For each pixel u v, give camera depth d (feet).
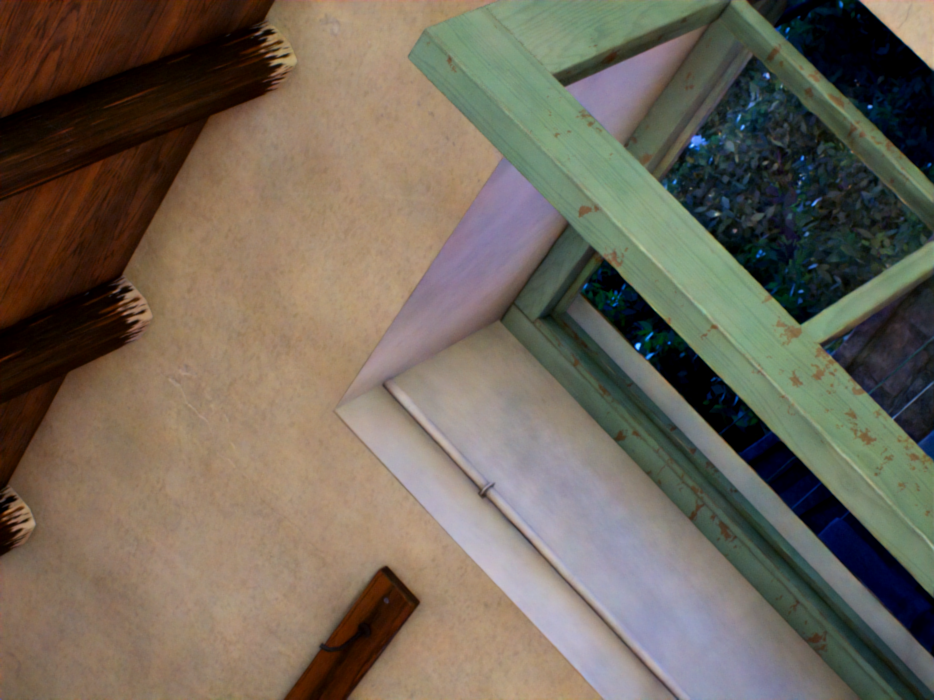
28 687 13.704
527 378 12.371
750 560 12.111
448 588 11.603
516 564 11.557
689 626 11.799
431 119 10.775
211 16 10.716
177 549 12.601
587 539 11.861
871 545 33.190
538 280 12.321
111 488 12.745
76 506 12.954
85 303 11.959
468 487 11.733
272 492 12.071
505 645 11.511
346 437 11.661
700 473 12.283
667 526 12.154
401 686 11.992
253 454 12.062
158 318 12.145
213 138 11.558
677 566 12.017
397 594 11.712
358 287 11.319
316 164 11.237
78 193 11.102
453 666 11.748
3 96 9.883
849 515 33.387
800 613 12.037
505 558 11.551
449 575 11.572
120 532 12.814
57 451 12.904
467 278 11.604
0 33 9.473
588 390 12.358
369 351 11.403
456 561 11.518
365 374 11.593
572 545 11.793
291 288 11.562
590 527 11.920
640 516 12.115
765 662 11.873
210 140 11.573
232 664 12.641
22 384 11.596
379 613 11.822
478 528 11.598
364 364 11.465
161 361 12.232
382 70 10.847
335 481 11.797
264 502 12.126
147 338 12.238
